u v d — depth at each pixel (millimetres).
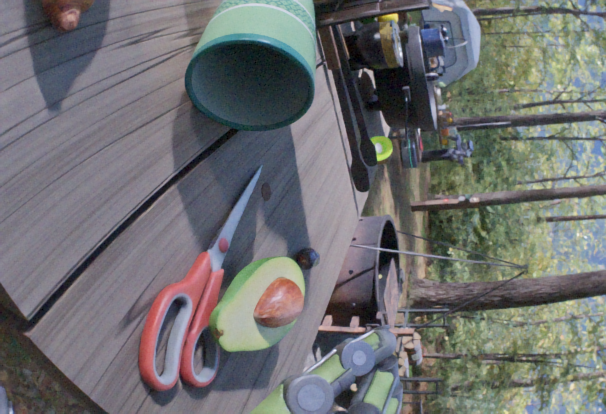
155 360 205
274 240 363
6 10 112
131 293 196
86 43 166
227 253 290
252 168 333
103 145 183
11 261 125
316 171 475
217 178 284
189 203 252
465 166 12510
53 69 147
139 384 189
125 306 190
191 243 251
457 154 5381
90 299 167
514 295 5331
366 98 759
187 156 252
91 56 171
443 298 5822
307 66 222
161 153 228
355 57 590
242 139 320
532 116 12064
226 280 286
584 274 4976
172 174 237
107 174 186
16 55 124
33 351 151
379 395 162
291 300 272
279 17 220
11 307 134
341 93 550
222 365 268
